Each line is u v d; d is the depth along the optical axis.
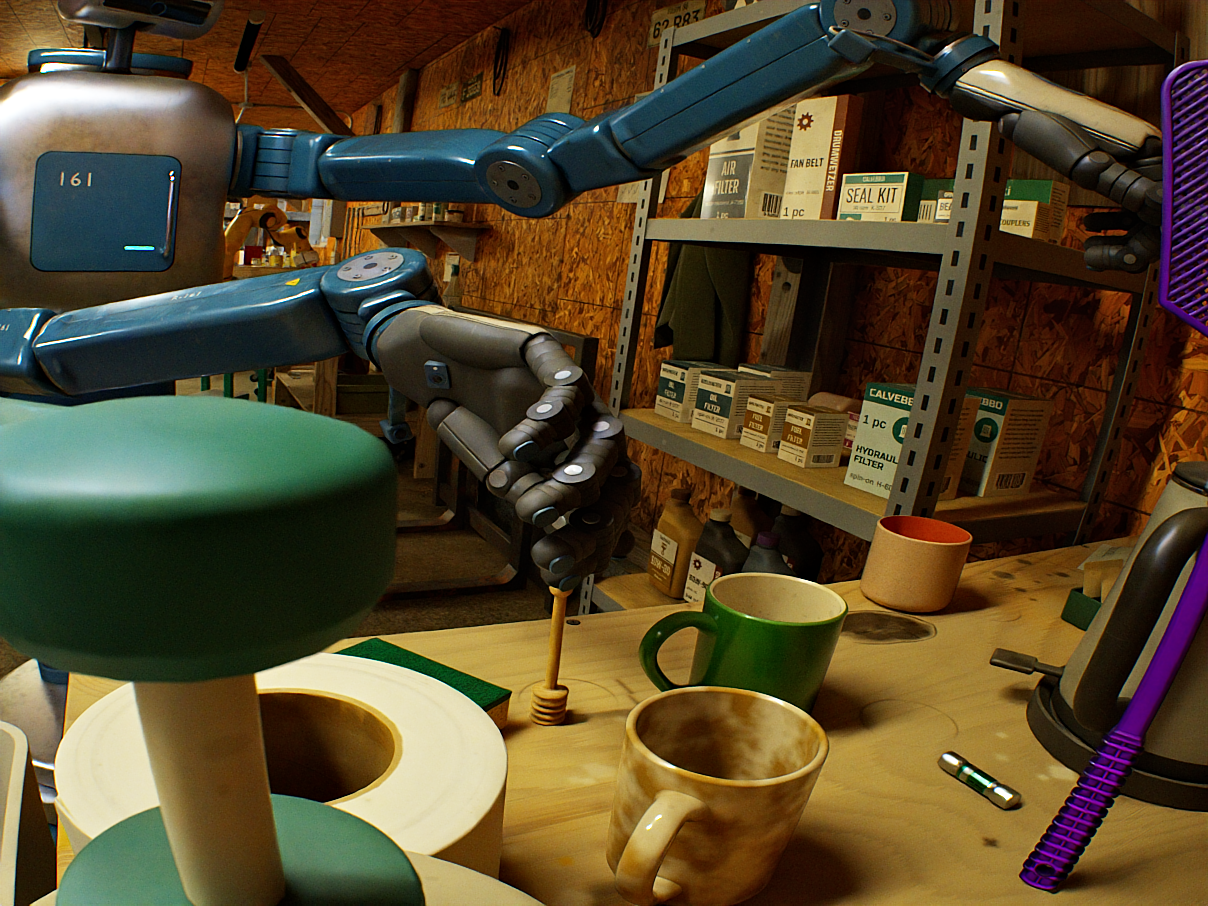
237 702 0.073
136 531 0.051
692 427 1.381
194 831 0.076
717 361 1.996
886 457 1.020
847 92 1.451
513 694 0.496
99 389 0.636
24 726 1.161
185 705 0.070
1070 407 1.261
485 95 3.511
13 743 0.424
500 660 0.538
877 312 1.629
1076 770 0.431
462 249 3.606
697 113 0.666
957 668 0.572
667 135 0.703
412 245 4.524
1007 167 0.787
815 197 1.151
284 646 0.060
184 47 3.862
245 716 0.075
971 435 1.089
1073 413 1.256
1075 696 0.392
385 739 0.294
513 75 3.225
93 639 0.053
